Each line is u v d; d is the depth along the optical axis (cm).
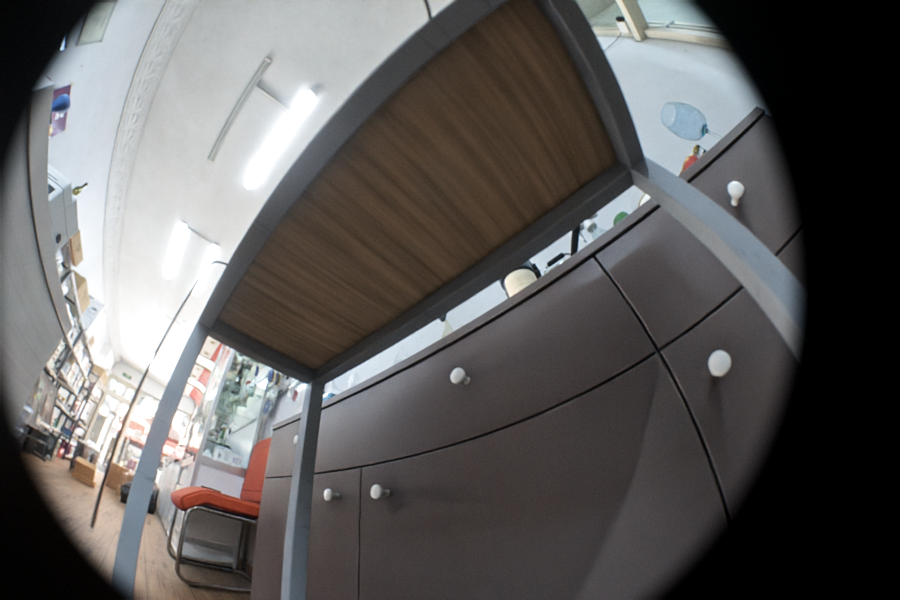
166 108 185.3
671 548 11.5
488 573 23.7
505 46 21.0
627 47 91.3
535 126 26.9
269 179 252.7
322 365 59.7
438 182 32.2
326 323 49.7
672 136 58.7
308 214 34.8
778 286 8.8
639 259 31.8
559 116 25.7
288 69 182.8
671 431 19.0
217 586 62.0
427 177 31.8
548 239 34.1
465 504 32.8
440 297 42.5
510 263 37.0
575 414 29.5
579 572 16.8
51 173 27.4
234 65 172.6
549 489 26.2
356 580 34.5
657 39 73.7
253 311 47.4
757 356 13.6
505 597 19.9
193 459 130.5
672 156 57.3
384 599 28.9
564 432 29.3
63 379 204.8
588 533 19.4
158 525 142.5
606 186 28.4
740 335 16.3
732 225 13.8
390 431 52.3
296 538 34.6
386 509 41.4
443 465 39.6
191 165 231.4
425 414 48.5
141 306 378.7
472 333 51.7
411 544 33.8
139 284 342.7
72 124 104.6
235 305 46.3
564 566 18.5
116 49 98.2
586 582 15.4
